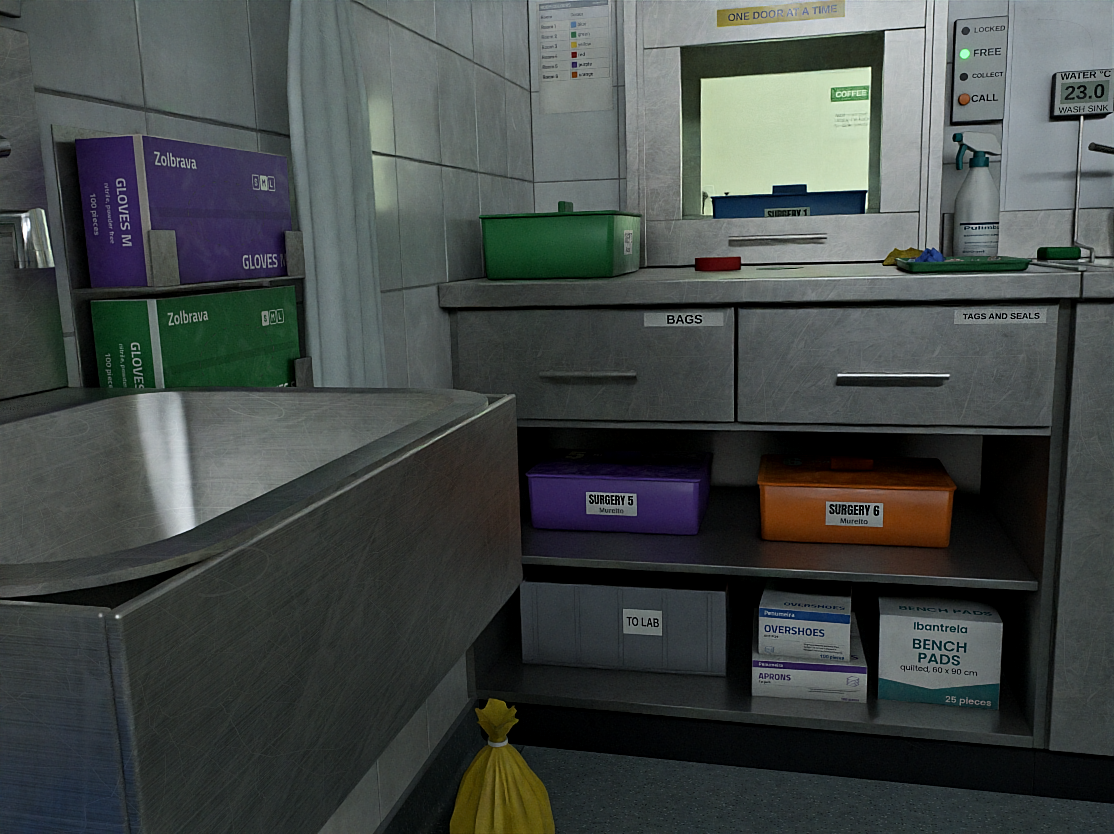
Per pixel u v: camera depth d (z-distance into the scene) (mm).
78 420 707
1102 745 1585
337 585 453
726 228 2158
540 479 1951
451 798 1749
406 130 1548
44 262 547
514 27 2109
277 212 1025
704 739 1833
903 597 1825
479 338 1720
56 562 348
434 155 1666
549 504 1957
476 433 643
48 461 675
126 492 743
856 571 1676
